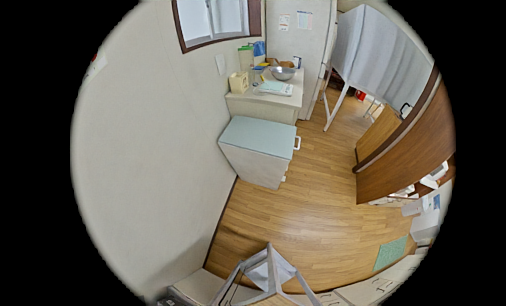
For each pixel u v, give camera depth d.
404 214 0.551
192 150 0.470
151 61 0.136
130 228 0.118
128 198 0.148
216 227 0.856
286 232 0.880
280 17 0.524
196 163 0.517
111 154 0.097
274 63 0.982
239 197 1.087
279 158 0.522
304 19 0.480
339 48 0.852
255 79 0.705
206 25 0.300
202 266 0.586
